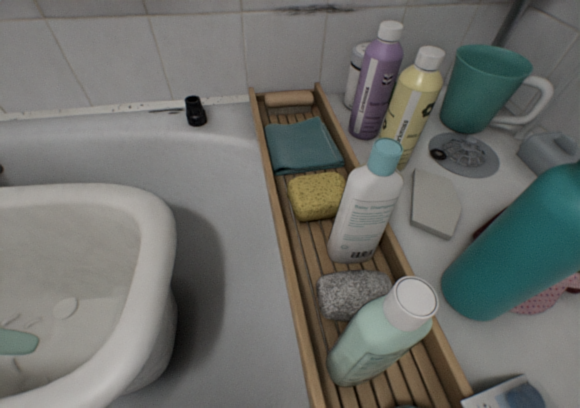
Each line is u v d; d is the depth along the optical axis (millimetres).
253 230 594
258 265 562
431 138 577
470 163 521
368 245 354
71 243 567
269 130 529
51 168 588
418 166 525
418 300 173
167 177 619
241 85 618
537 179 245
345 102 628
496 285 293
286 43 570
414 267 398
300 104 578
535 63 586
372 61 458
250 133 569
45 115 580
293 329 433
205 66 574
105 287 694
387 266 386
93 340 661
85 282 673
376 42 452
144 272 402
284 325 454
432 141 568
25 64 513
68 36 494
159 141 574
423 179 487
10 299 635
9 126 560
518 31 611
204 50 552
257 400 363
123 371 333
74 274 647
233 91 624
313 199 404
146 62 548
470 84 516
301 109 597
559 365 327
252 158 568
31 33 481
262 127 521
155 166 604
